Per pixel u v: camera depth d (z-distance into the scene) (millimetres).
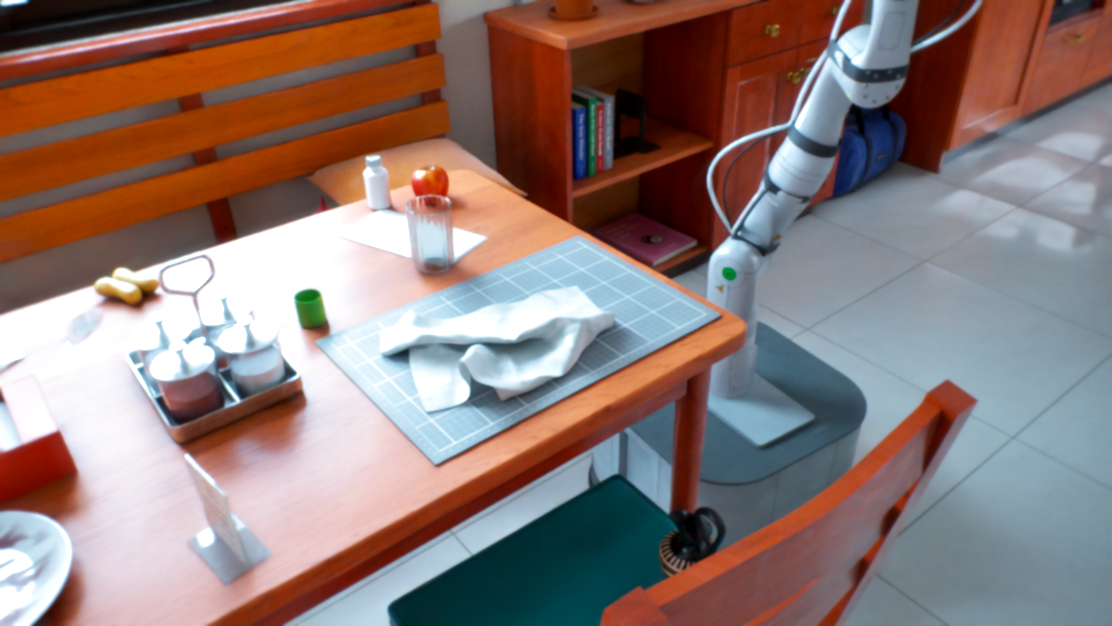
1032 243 2804
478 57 2213
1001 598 1638
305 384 1036
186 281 1253
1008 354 2295
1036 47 3306
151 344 975
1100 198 3069
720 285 1561
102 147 1692
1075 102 3899
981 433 2034
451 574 1158
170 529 843
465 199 1464
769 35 2377
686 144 2443
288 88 1886
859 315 2472
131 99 1688
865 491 683
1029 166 3318
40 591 765
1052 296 2531
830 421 1634
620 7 2160
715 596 614
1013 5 3064
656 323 1123
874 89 1251
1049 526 1786
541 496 1896
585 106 2171
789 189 1408
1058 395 2145
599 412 980
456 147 1986
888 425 2066
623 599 577
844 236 2877
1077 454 1965
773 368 1779
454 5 2106
